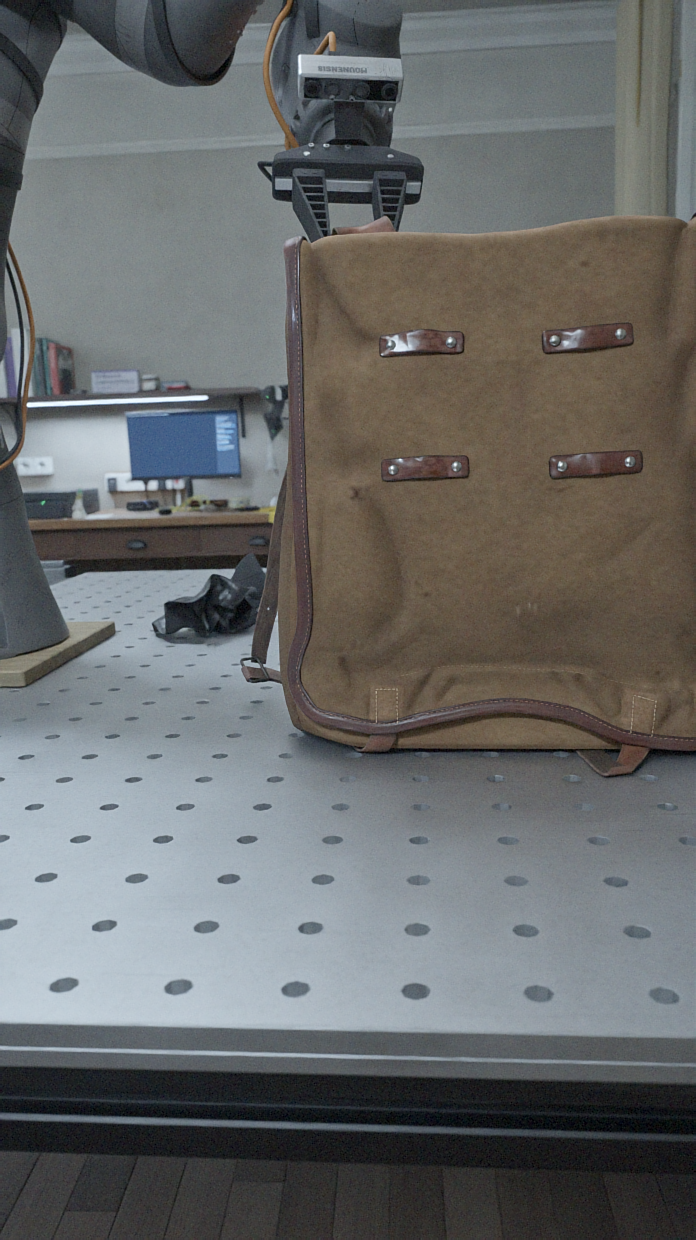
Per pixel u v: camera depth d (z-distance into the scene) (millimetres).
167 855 523
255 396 4534
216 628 1160
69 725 787
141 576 1761
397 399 633
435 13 4067
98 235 4430
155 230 4411
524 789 603
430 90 4228
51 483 4673
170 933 437
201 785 632
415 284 629
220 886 483
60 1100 404
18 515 1029
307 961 409
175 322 4488
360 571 647
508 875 484
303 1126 384
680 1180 1237
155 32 901
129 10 897
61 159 4373
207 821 569
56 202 4412
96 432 4611
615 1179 1243
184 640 1133
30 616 1014
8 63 947
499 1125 379
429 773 639
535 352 621
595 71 4175
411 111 4249
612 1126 376
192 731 757
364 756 680
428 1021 363
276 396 4119
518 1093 372
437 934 428
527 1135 375
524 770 638
